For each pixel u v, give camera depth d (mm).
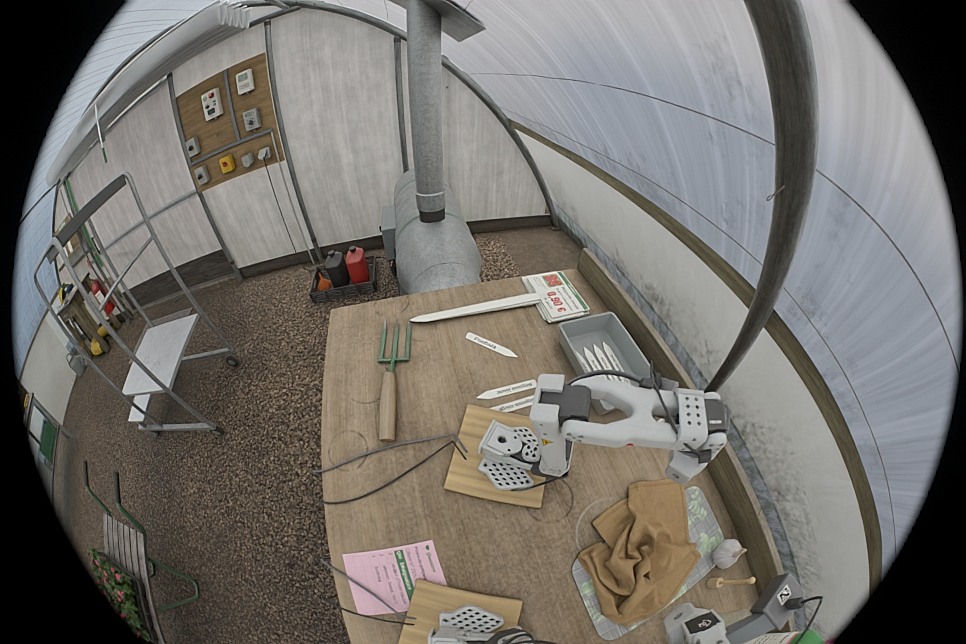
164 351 848
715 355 970
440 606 253
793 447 506
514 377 538
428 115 859
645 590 228
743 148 277
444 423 468
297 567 726
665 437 195
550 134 1224
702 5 119
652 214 846
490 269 2137
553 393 247
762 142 228
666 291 1215
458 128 1780
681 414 198
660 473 398
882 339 118
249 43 803
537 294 681
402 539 327
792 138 135
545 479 404
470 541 334
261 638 378
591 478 403
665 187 654
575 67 501
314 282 1980
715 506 335
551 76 657
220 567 570
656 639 184
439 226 1173
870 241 108
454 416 478
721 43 152
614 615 221
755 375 697
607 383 241
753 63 136
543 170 2072
